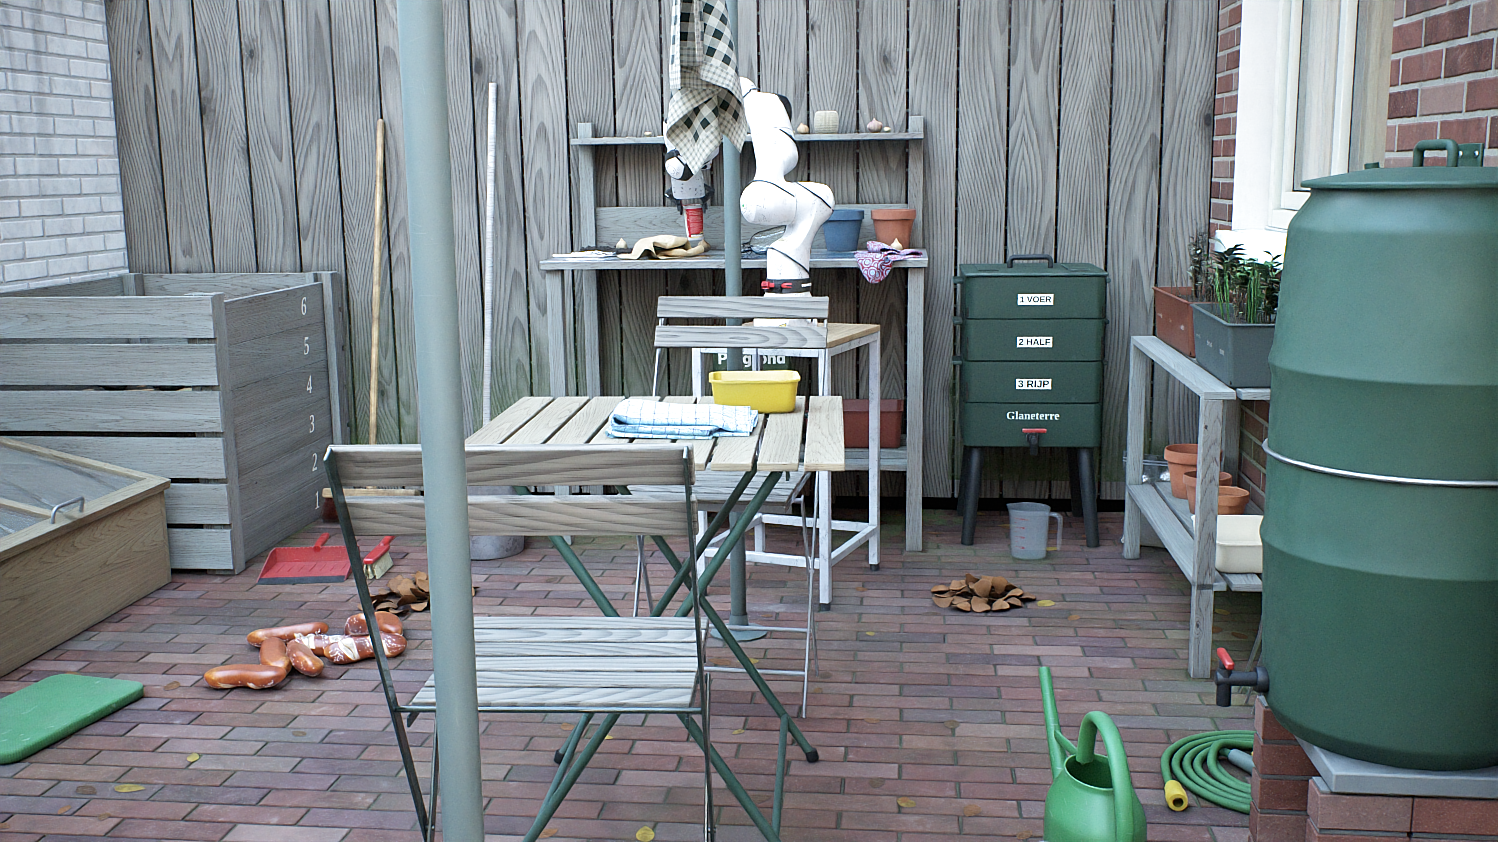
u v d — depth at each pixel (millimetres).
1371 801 1863
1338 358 1817
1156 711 2918
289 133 4681
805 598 3706
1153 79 4326
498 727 2877
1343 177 1851
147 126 4735
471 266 4687
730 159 3216
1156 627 3433
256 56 4648
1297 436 1891
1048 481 4585
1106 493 4569
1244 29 3988
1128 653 3255
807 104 4698
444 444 1210
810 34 4424
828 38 4419
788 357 4373
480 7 4532
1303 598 1906
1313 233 1851
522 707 1687
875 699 2997
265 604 3729
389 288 4735
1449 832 1858
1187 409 4491
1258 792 2189
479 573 3986
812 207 3638
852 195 4497
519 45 4538
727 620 3536
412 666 3238
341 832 2428
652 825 2436
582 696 1712
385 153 4654
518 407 2527
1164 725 2834
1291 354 1894
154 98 4716
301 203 4719
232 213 4754
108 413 3945
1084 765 2222
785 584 3848
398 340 4763
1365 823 1869
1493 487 1761
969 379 4111
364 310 4759
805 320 3664
